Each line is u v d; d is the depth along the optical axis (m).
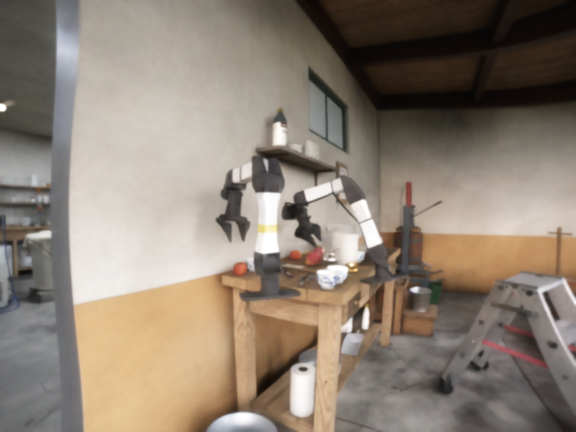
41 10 1.769
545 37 1.944
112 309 0.818
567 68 2.624
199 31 1.104
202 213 1.181
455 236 3.642
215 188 1.246
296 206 1.280
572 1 1.888
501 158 3.291
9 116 3.691
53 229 0.797
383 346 2.188
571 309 1.270
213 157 1.229
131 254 0.891
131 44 0.840
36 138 4.601
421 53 2.437
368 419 1.313
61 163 0.751
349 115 2.941
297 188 1.913
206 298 1.196
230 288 1.335
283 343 1.776
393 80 3.477
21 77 2.629
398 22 2.240
